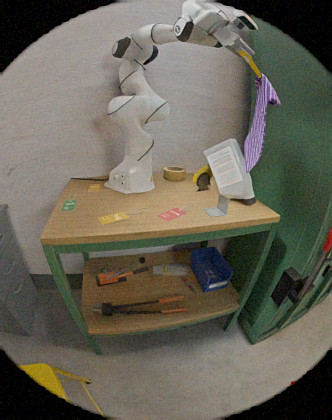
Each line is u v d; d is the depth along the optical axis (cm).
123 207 66.9
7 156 77.2
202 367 80.1
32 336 80.5
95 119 85.4
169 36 48.8
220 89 92.7
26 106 69.5
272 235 70.5
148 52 64.1
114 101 61.9
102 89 79.1
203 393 63.6
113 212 63.2
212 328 106.0
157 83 84.5
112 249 54.8
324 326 86.5
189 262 121.2
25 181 87.2
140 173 77.3
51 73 65.8
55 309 106.7
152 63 78.4
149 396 62.1
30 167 85.1
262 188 92.5
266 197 90.1
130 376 73.2
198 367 80.3
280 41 49.5
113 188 81.4
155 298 94.1
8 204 88.5
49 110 75.5
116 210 64.6
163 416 49.8
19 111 69.1
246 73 90.0
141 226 56.5
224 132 105.3
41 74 63.9
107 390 62.0
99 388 62.1
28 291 96.5
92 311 82.0
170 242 58.8
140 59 66.7
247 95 97.2
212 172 78.8
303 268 63.2
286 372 64.2
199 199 76.3
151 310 86.9
